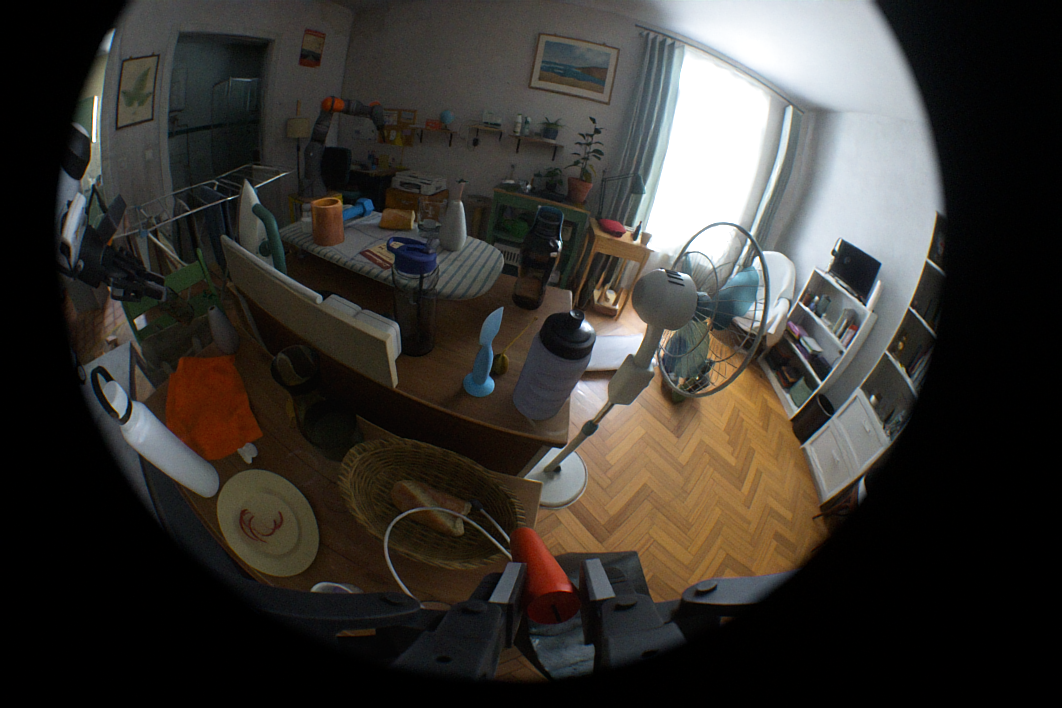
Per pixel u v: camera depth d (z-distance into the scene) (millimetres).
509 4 1764
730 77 1450
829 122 962
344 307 352
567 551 483
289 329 379
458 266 557
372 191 2532
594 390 1306
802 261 1420
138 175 521
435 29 1985
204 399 220
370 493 235
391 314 496
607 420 1112
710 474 703
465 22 1910
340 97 2448
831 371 636
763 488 470
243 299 449
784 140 1396
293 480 204
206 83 1704
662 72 1570
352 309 354
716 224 434
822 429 461
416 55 2125
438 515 212
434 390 358
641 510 618
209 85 1775
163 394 151
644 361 486
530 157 2283
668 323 405
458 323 515
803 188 1466
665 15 1318
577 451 941
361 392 398
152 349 228
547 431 319
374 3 1839
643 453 908
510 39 1907
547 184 2200
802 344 1123
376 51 2173
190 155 1891
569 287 2366
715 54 1460
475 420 323
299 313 341
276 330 424
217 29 704
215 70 1752
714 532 378
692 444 910
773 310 1494
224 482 121
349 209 642
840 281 885
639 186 1855
